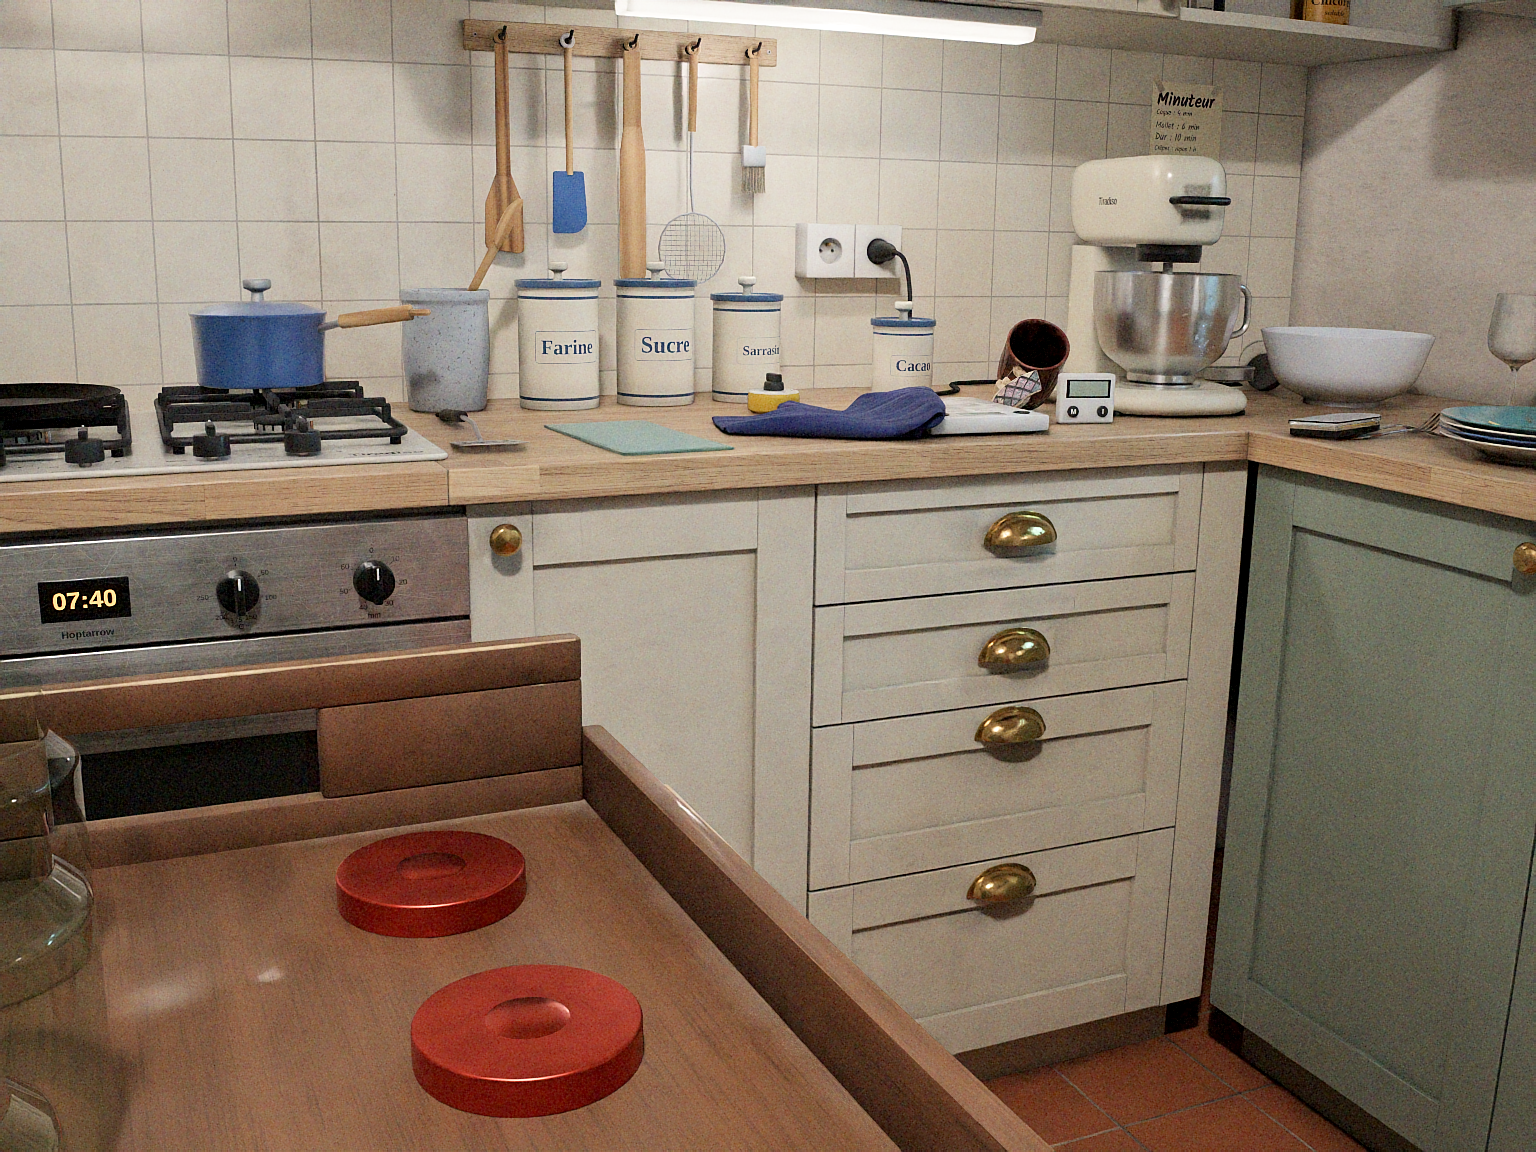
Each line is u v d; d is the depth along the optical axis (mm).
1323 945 1883
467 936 516
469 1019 438
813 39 2207
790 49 2196
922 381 2084
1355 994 1836
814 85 2223
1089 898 1997
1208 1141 1932
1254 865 1982
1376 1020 1806
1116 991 2042
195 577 1420
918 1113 387
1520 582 1560
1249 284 2623
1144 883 2020
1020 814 1913
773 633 1712
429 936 514
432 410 1950
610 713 1661
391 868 541
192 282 1937
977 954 1941
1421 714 1709
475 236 2072
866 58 2247
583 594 1619
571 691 629
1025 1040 2087
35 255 1855
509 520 1560
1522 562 1518
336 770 594
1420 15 2320
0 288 1847
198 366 1784
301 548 1455
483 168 2056
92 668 1399
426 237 2045
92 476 1424
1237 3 2472
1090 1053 2142
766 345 2097
